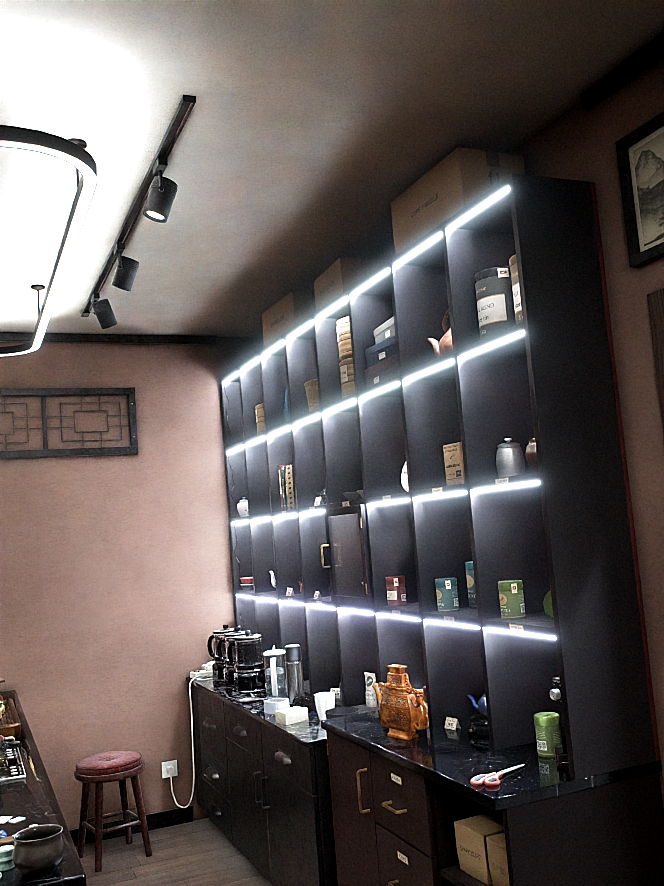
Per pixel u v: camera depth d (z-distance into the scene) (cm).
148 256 365.0
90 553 475.0
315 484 406.7
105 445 485.6
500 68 234.6
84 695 464.3
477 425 269.2
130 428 490.1
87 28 201.9
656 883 228.7
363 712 346.1
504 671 261.7
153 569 487.3
